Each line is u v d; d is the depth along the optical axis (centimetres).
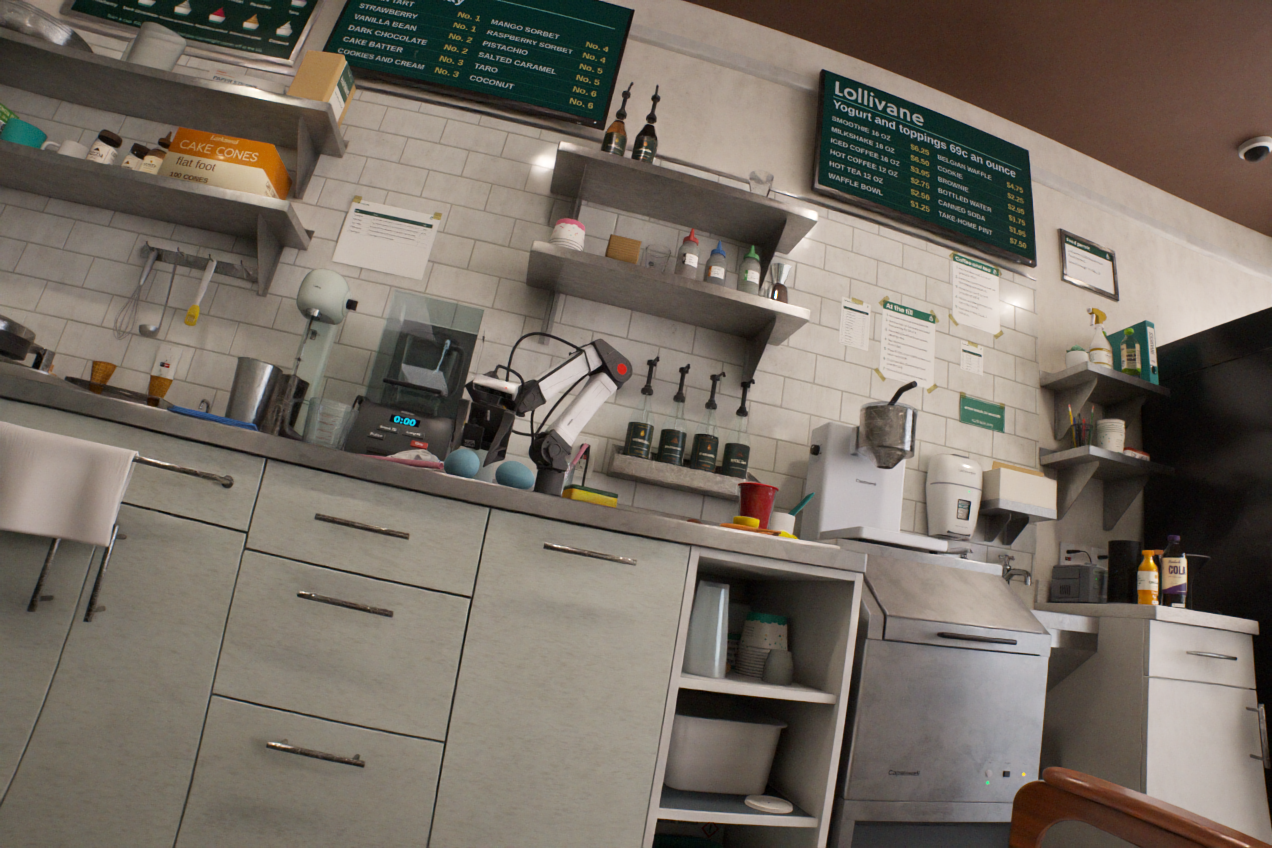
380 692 109.6
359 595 112.6
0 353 134.6
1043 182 258.9
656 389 201.2
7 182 167.4
